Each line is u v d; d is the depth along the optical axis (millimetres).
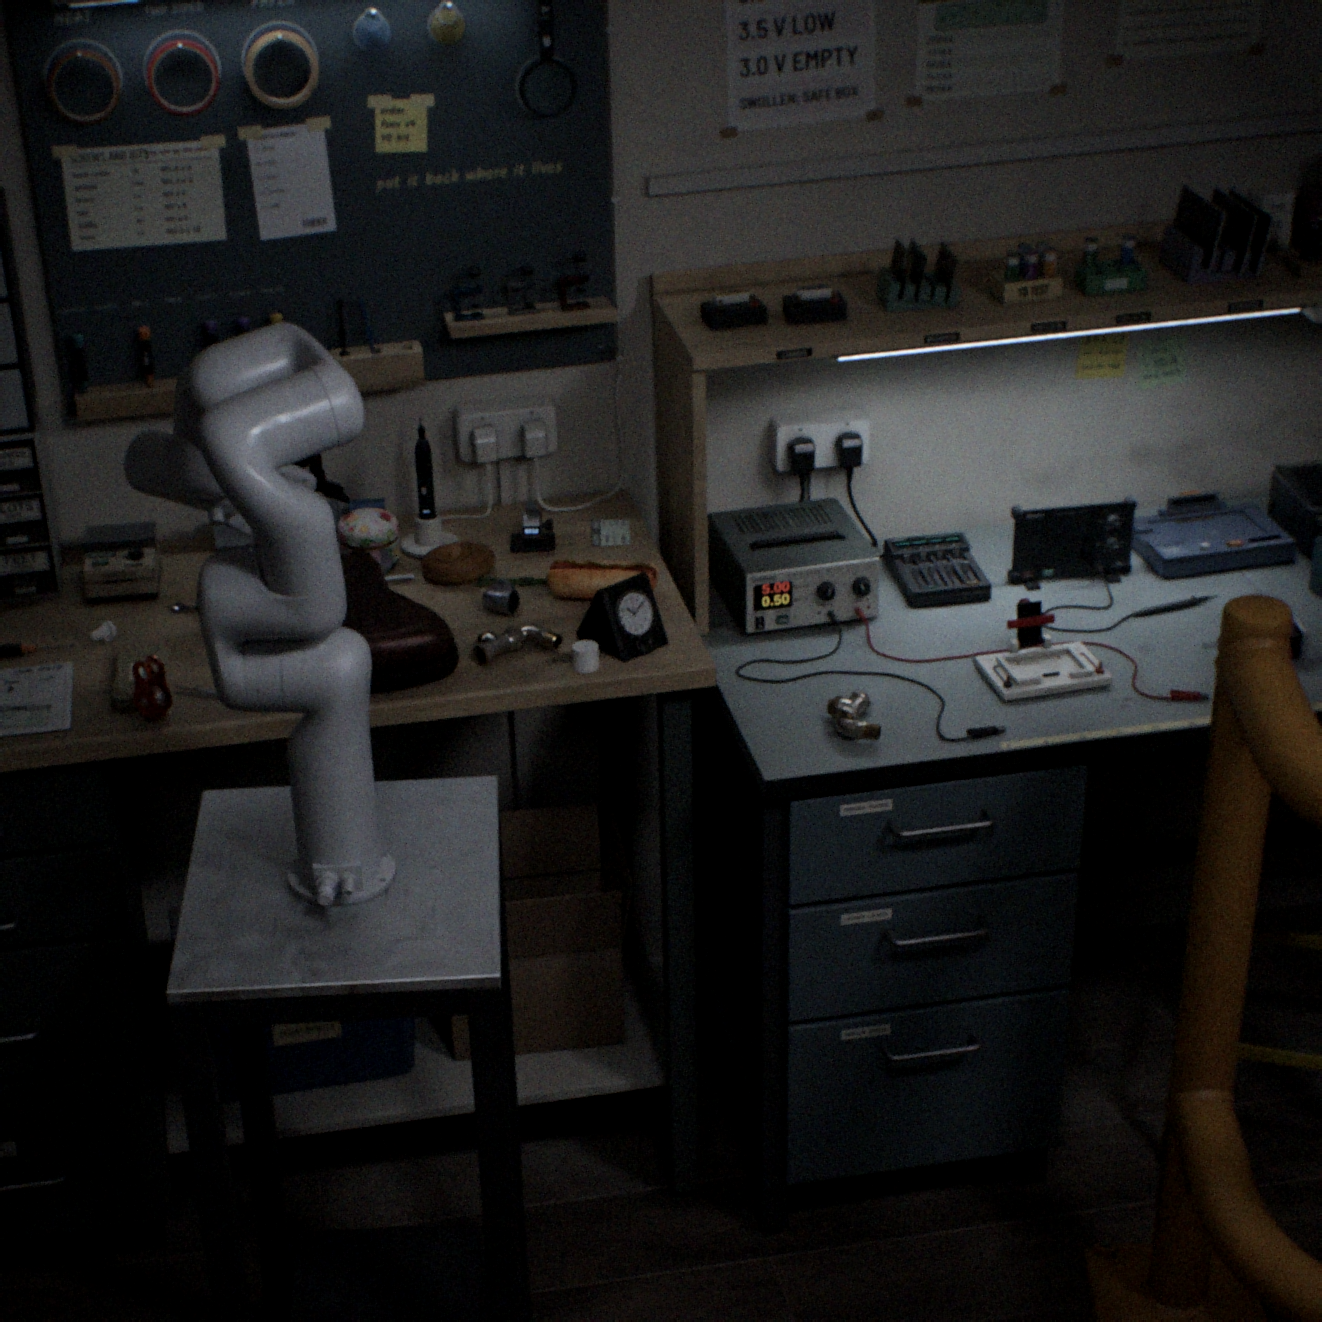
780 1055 3561
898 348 3443
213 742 3241
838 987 3495
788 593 3600
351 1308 3265
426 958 2789
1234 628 2971
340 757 2807
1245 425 3913
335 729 2785
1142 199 3695
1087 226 3703
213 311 3543
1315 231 3531
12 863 3320
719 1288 3640
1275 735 2796
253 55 3340
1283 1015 4130
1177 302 3487
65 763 3223
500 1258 2967
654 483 3806
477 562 3522
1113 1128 3904
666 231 3606
